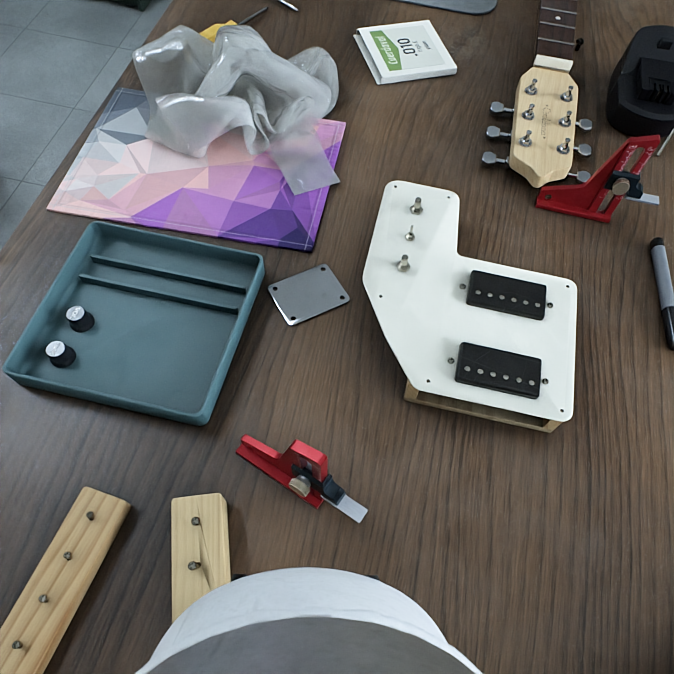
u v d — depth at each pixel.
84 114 1.784
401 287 0.418
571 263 0.481
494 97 0.583
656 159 0.551
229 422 0.395
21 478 0.367
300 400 0.406
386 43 0.603
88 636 0.326
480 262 0.434
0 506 0.358
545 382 0.384
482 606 0.346
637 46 0.558
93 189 0.487
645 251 0.493
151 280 0.443
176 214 0.478
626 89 0.552
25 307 0.430
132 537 0.354
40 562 0.332
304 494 0.324
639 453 0.401
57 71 1.874
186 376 0.405
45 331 0.415
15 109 1.776
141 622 0.331
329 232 0.482
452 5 0.654
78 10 2.040
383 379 0.418
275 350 0.424
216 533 0.337
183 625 0.106
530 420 0.402
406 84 0.585
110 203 0.480
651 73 0.547
